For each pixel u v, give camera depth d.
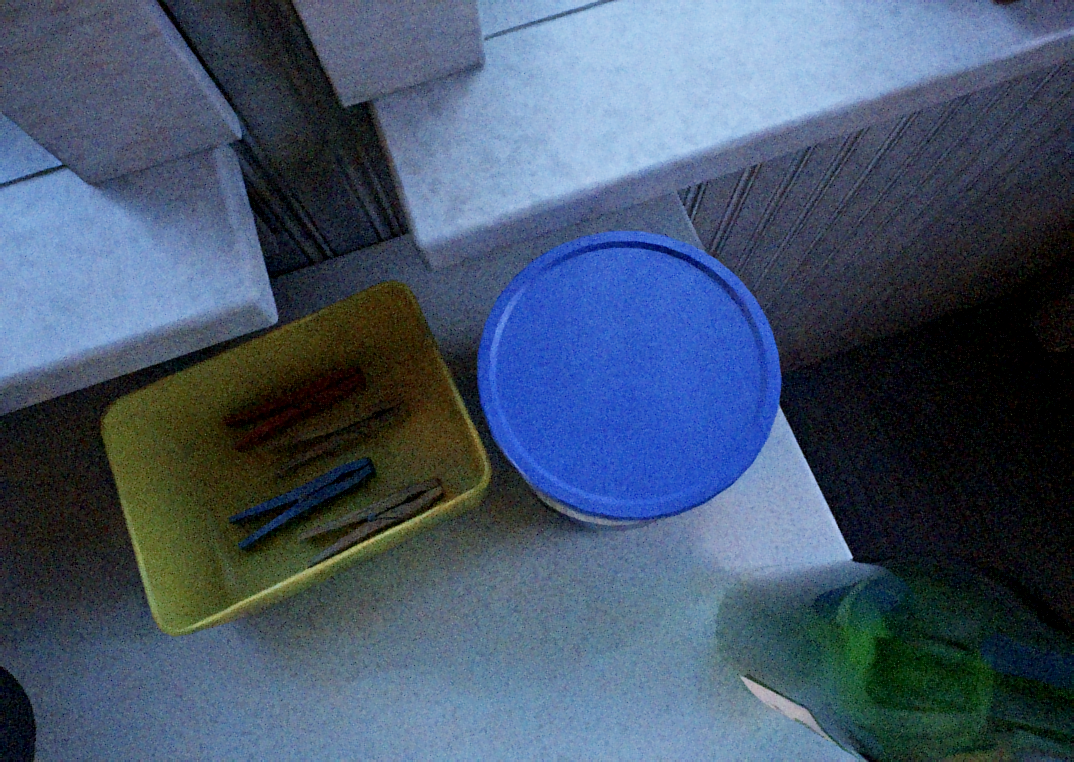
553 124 0.270
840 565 0.221
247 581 0.334
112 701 0.322
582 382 0.252
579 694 0.319
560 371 0.254
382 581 0.336
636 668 0.321
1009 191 0.731
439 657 0.325
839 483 1.233
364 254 0.391
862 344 1.292
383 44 0.251
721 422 0.246
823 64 0.276
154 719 0.319
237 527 0.342
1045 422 1.259
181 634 0.274
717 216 0.529
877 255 0.780
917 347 1.308
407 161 0.266
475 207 0.260
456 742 0.314
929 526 1.207
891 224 0.695
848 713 0.177
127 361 0.256
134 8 0.207
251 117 0.280
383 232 0.389
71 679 0.325
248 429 0.358
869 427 1.263
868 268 0.817
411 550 0.340
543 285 0.264
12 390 0.247
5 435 0.363
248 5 0.234
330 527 0.331
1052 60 0.294
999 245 0.942
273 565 0.336
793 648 0.214
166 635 0.330
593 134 0.268
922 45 0.278
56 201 0.264
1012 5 0.283
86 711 0.321
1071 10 0.281
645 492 0.239
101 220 0.261
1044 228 0.942
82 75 0.221
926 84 0.275
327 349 0.344
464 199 0.261
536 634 0.327
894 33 0.280
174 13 0.228
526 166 0.265
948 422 1.263
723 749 0.310
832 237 0.668
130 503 0.293
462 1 0.246
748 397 0.249
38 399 0.259
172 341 0.254
